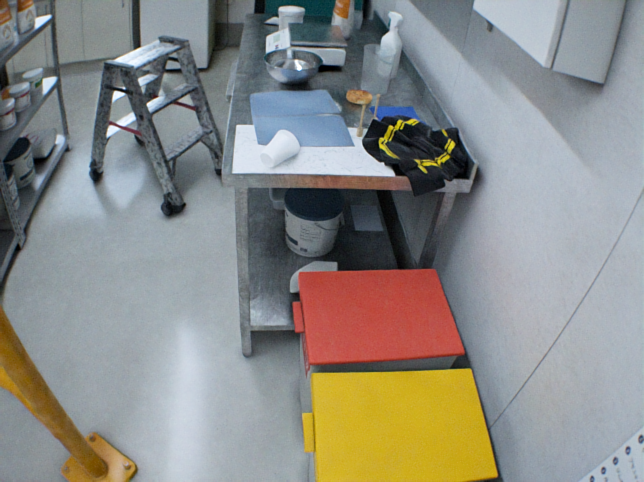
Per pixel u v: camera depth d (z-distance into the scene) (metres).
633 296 0.739
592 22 0.684
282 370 1.841
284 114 1.509
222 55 4.034
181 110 3.225
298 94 1.626
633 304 0.738
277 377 1.815
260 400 1.735
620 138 0.759
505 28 0.875
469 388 1.182
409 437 1.070
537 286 1.088
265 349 1.902
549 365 1.018
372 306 1.351
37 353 1.716
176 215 2.419
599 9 0.663
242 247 1.458
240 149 1.337
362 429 1.076
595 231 0.861
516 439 1.137
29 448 1.404
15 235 2.046
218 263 2.210
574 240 0.936
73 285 2.006
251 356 1.871
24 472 1.325
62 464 1.399
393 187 1.346
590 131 0.855
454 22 1.502
